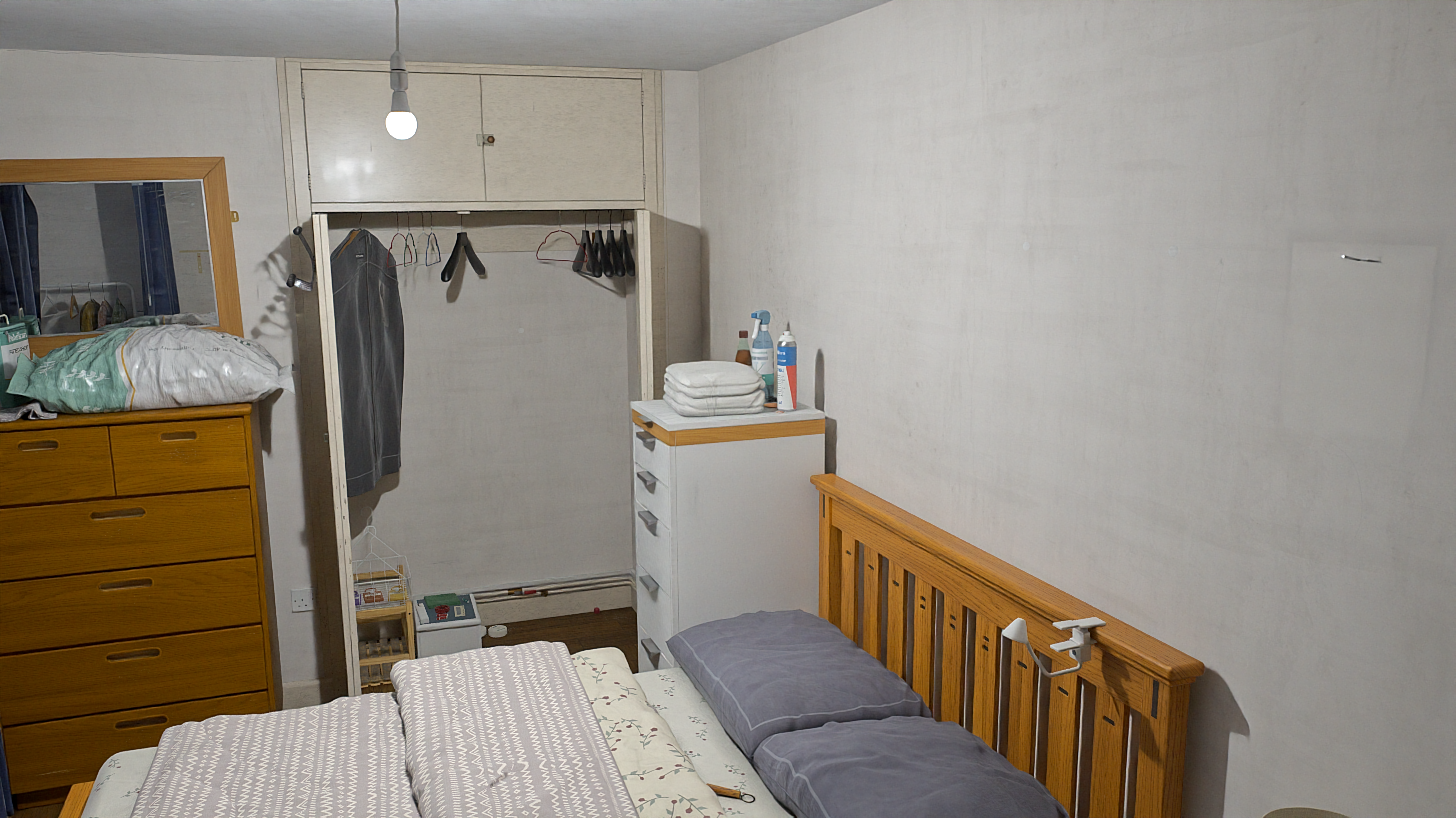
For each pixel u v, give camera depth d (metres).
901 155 2.857
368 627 4.810
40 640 3.389
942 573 2.679
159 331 3.525
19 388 3.297
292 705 4.160
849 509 3.142
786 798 2.354
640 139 4.239
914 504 2.922
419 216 4.613
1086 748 2.306
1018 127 2.377
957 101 2.593
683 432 3.157
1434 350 1.520
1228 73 1.825
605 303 4.939
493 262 4.746
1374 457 1.619
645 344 3.791
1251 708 1.875
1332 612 1.707
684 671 3.114
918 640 2.826
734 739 2.639
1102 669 2.135
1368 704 1.658
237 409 3.459
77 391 3.344
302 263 3.911
